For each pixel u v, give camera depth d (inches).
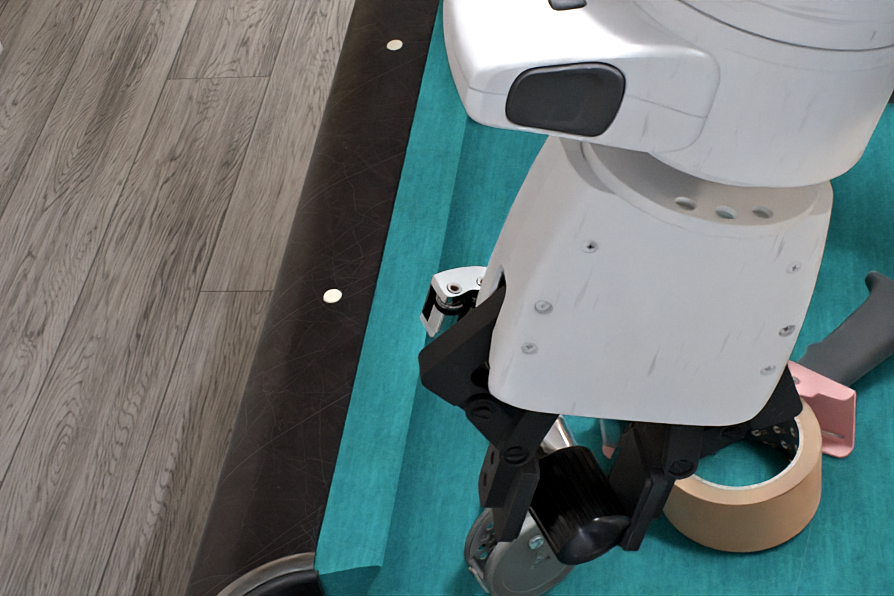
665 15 16.77
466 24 17.31
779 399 21.98
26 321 90.58
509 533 22.72
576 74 16.78
